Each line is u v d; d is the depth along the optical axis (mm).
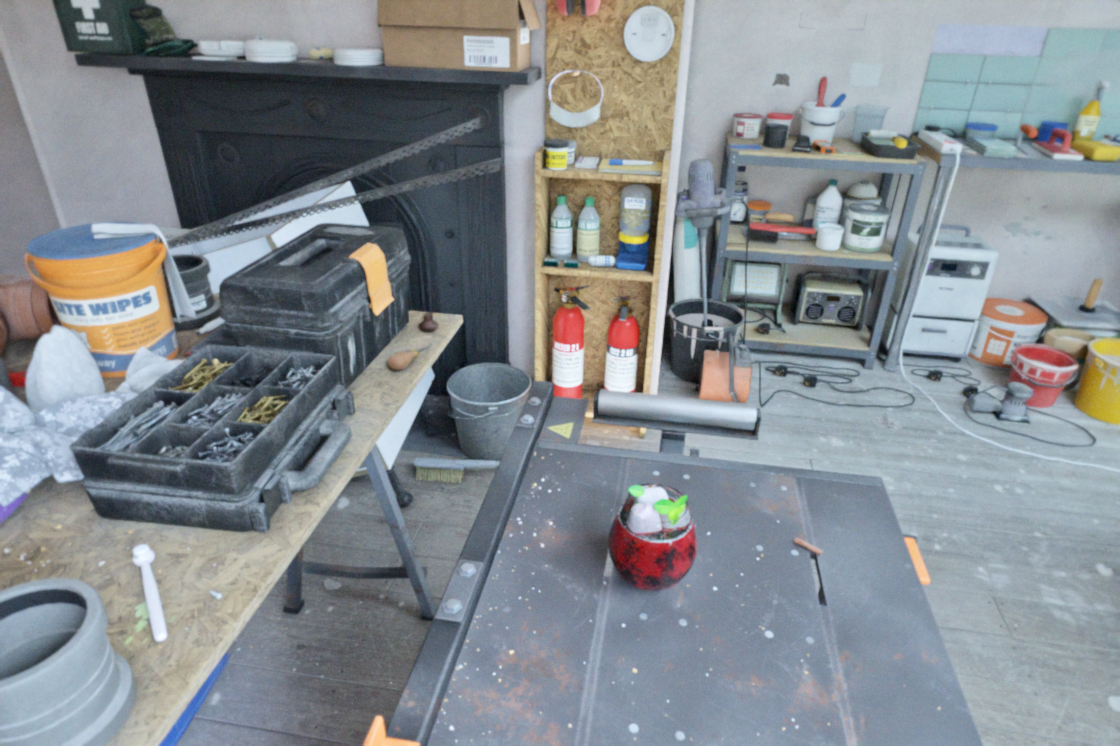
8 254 3244
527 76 1973
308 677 1614
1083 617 1823
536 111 2193
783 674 734
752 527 935
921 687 723
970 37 2740
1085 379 2706
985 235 3079
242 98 2256
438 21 1934
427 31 1966
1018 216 3021
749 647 763
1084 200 2949
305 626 1741
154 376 1246
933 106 2868
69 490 994
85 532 920
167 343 1326
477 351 2565
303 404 1042
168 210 2570
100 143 2487
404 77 2029
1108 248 3023
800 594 832
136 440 943
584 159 2182
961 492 2275
